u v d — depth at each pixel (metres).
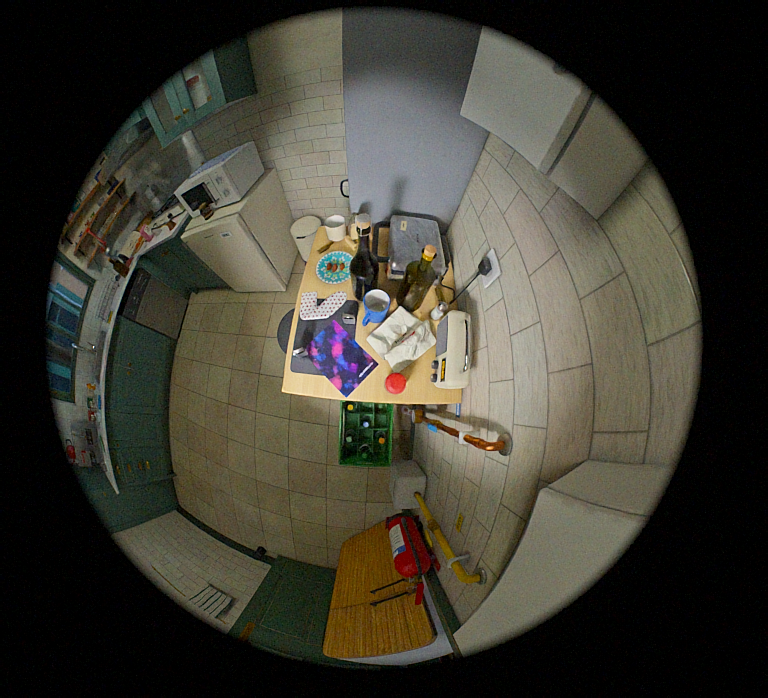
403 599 0.241
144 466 0.505
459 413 0.564
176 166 0.442
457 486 0.461
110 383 0.381
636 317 0.064
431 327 0.627
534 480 0.194
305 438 1.171
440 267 0.565
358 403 1.247
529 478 0.208
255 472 1.055
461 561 0.227
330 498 1.044
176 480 0.860
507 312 0.375
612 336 0.108
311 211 1.287
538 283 0.267
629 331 0.077
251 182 0.708
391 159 0.448
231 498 0.940
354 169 0.494
